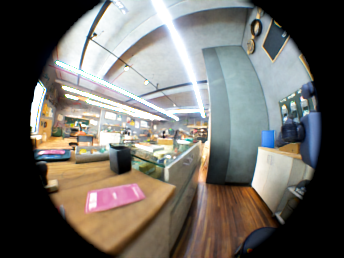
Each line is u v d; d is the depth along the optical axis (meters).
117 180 0.170
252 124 1.132
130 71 2.802
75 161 0.145
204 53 1.699
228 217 0.476
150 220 0.083
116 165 0.205
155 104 7.403
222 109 1.429
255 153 1.039
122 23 0.734
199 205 0.786
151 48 1.792
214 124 1.474
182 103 6.896
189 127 10.788
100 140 3.449
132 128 5.953
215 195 0.957
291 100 0.374
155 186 0.185
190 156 0.564
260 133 1.036
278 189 0.304
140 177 0.220
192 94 5.094
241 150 1.183
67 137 2.665
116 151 0.209
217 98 1.489
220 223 0.426
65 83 1.263
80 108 3.937
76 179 0.089
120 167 0.211
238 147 1.218
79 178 0.100
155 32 1.234
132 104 6.336
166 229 0.132
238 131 1.253
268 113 0.955
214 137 1.448
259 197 0.575
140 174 0.239
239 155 1.187
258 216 0.296
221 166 1.309
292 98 0.350
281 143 0.255
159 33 1.279
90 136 1.246
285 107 0.500
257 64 0.926
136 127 6.355
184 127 11.386
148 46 1.698
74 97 2.931
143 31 1.013
